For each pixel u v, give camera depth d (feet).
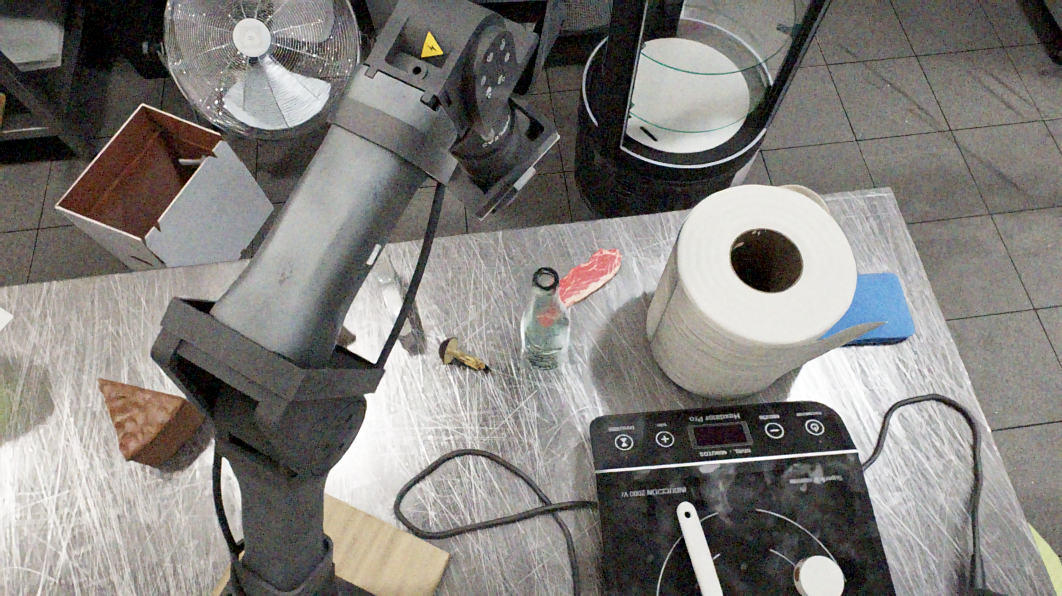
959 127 6.694
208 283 2.852
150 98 6.778
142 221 5.899
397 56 1.268
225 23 5.282
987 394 5.568
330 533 2.391
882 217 3.007
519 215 6.244
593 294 2.842
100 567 2.392
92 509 2.473
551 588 2.374
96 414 2.618
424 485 2.516
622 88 4.531
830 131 6.662
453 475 2.532
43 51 6.148
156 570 2.389
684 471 2.344
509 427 2.608
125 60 6.982
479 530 2.452
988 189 6.394
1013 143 6.617
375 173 1.215
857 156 6.540
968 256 6.097
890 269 2.900
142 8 6.066
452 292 2.842
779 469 2.349
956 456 2.573
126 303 2.812
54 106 5.836
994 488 2.525
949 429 2.615
